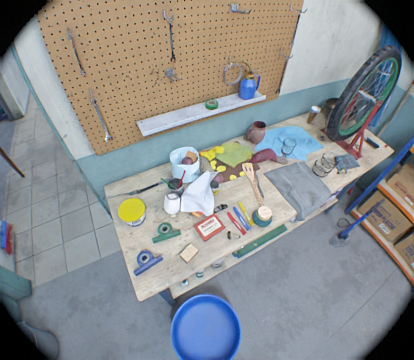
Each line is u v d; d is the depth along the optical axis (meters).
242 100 0.987
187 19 0.674
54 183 2.155
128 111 0.820
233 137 1.307
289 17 0.844
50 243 1.736
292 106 1.378
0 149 1.844
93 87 0.687
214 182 1.013
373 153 1.260
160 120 0.877
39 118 2.921
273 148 1.243
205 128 1.132
